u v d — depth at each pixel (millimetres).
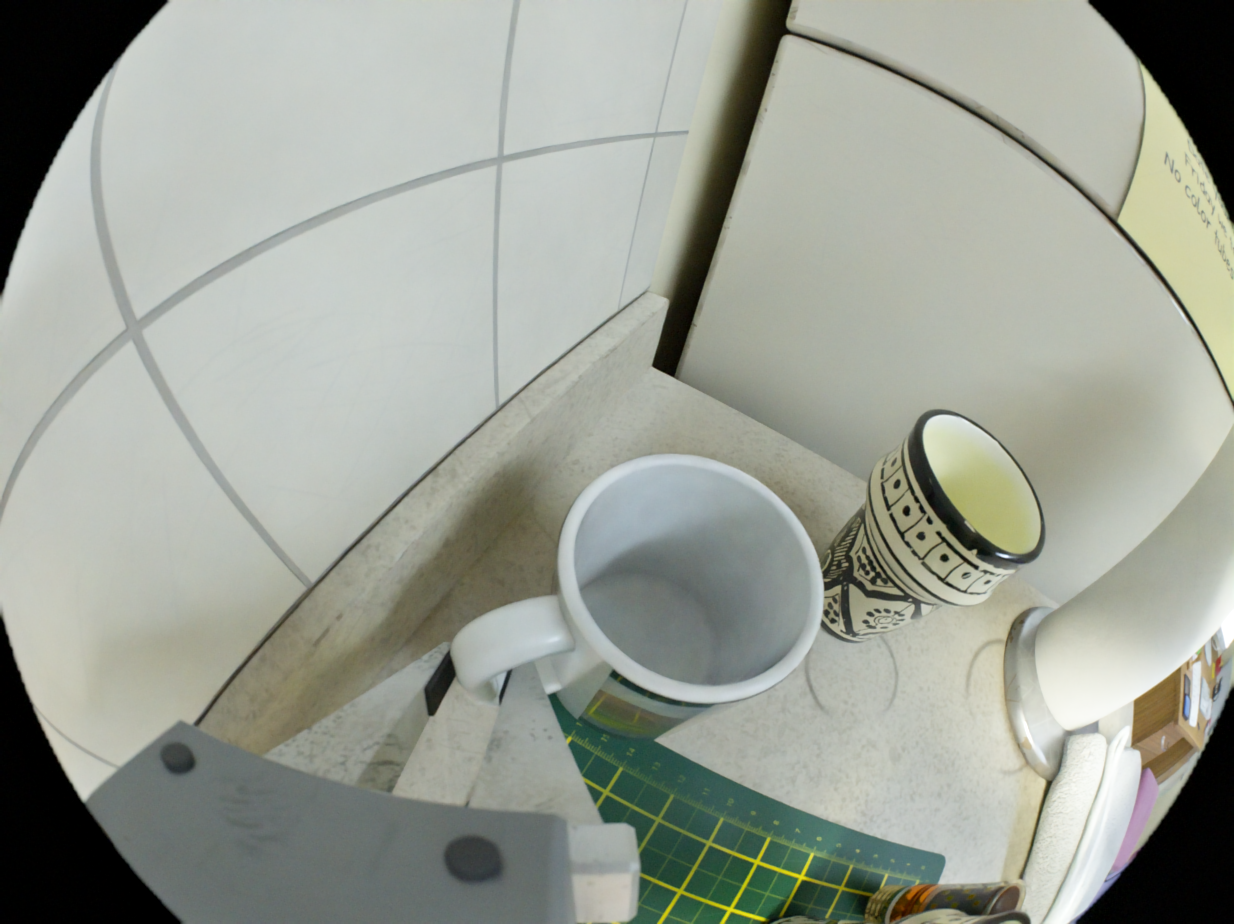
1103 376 174
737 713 183
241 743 87
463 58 77
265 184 57
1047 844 103
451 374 151
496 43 81
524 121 110
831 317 268
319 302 86
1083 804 103
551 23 89
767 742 175
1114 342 158
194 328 58
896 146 179
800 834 144
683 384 327
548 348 208
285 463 98
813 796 158
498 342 168
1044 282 173
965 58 121
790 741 176
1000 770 163
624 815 145
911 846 138
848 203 216
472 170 106
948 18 109
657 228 247
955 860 127
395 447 141
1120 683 126
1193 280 85
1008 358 214
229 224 55
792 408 328
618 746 164
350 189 77
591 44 108
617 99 140
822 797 158
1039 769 152
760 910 118
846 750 175
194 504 72
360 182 78
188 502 70
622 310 268
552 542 226
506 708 101
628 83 139
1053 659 185
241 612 97
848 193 212
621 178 179
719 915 117
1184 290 96
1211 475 86
